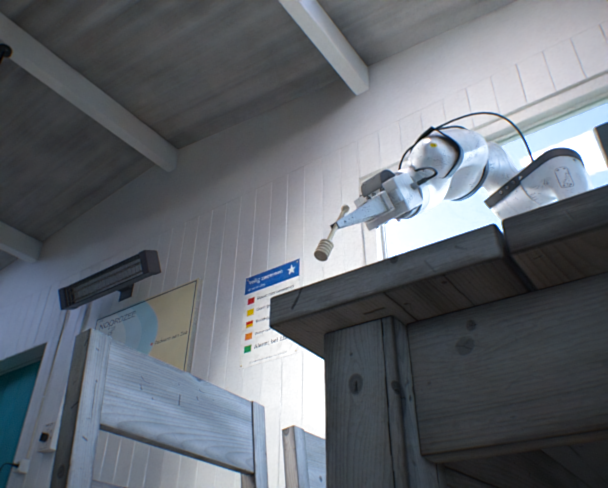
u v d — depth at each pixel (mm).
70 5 2698
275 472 1980
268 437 2067
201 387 997
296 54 2749
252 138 3066
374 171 2383
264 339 2303
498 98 2169
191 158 3357
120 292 3111
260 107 3108
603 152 408
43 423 2970
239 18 2606
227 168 3075
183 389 958
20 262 4102
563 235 358
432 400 413
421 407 415
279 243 2528
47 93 3158
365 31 2602
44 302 3592
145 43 2806
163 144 3386
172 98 3154
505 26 2327
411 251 419
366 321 455
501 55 2265
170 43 2819
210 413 989
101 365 832
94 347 835
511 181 1039
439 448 394
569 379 367
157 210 3308
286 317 461
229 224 2822
